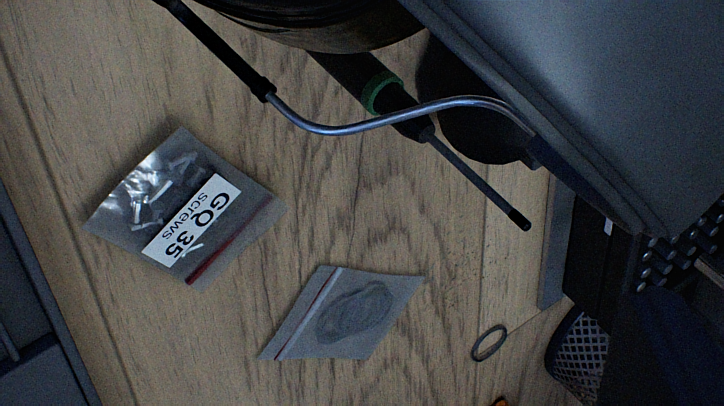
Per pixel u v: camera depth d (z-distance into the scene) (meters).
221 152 0.397
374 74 0.315
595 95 0.124
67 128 0.347
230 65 0.257
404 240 0.508
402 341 0.567
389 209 0.485
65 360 0.399
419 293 0.547
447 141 0.480
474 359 0.628
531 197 0.557
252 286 0.458
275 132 0.408
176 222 0.383
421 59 0.434
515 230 0.568
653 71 0.126
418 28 0.248
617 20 0.121
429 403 0.632
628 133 0.130
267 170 0.418
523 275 0.605
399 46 0.421
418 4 0.119
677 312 0.062
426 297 0.554
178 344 0.451
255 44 0.374
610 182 0.138
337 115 0.424
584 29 0.120
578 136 0.129
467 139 0.426
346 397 0.567
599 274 0.591
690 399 0.057
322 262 0.479
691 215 0.156
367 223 0.481
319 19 0.233
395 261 0.515
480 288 0.584
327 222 0.463
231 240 0.418
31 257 0.356
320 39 0.245
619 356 0.066
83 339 0.413
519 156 0.436
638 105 0.128
